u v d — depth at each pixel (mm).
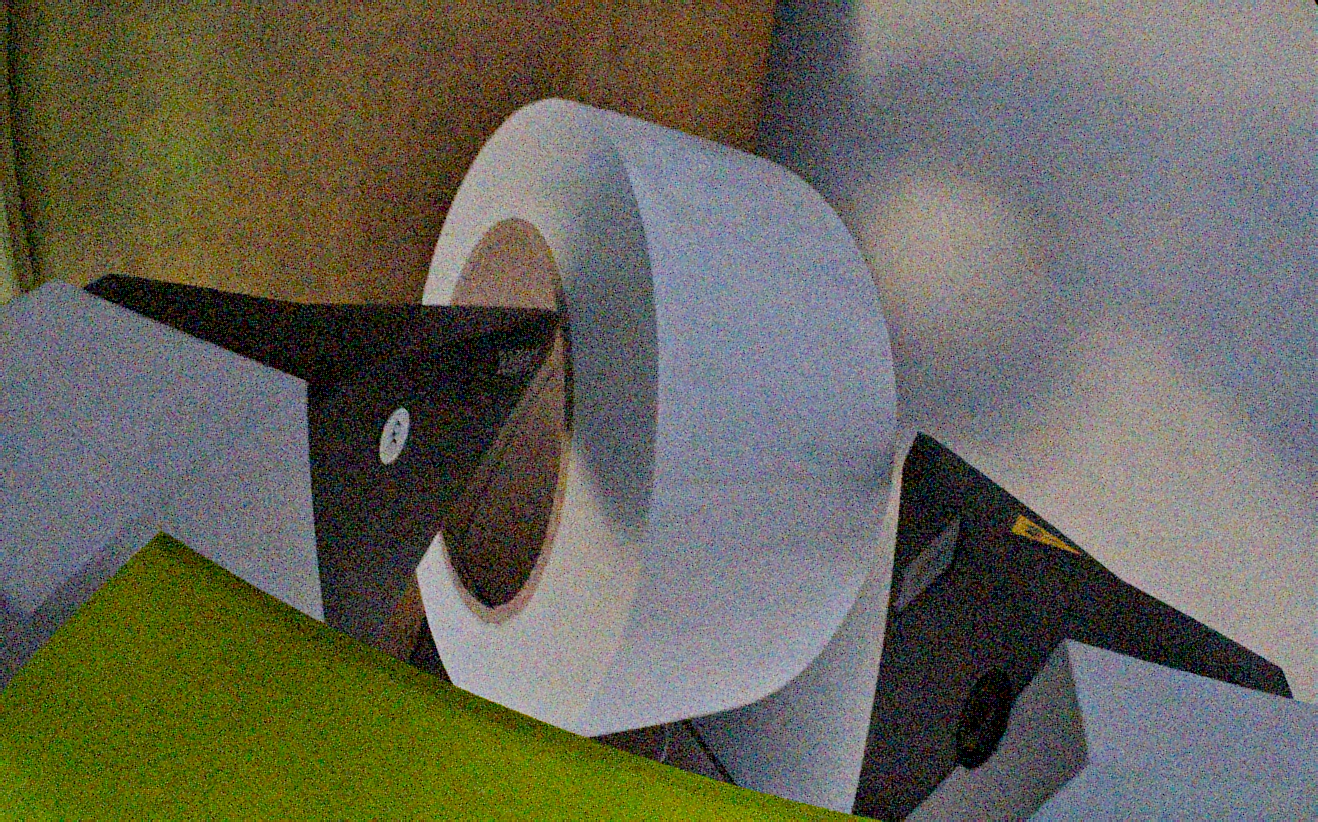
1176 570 132
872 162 207
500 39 147
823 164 227
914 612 76
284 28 122
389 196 153
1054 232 155
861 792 68
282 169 138
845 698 248
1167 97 116
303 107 133
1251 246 105
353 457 58
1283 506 105
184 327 54
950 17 167
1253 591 112
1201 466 125
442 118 150
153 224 127
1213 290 117
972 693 52
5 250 98
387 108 143
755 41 176
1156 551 137
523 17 147
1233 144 103
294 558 53
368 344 62
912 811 54
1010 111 158
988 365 181
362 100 139
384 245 158
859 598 238
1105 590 55
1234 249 110
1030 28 144
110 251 124
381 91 140
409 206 157
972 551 65
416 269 165
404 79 142
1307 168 87
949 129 178
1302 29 75
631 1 156
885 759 66
